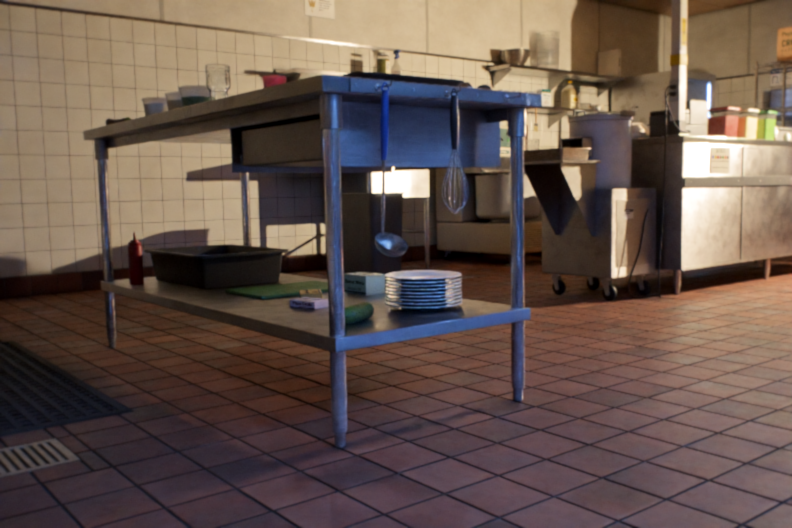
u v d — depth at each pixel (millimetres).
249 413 2256
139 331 3659
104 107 5279
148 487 1699
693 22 9205
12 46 4907
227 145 5852
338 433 1925
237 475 1762
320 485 1691
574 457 1836
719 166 4609
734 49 8840
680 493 1618
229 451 1925
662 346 3086
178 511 1568
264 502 1604
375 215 5105
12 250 4983
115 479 1751
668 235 4490
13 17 4900
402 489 1660
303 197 6290
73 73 5142
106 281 3227
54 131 5096
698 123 4589
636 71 8906
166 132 2692
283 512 1552
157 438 2048
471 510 1545
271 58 6032
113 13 5276
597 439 1963
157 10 5460
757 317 3713
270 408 2304
